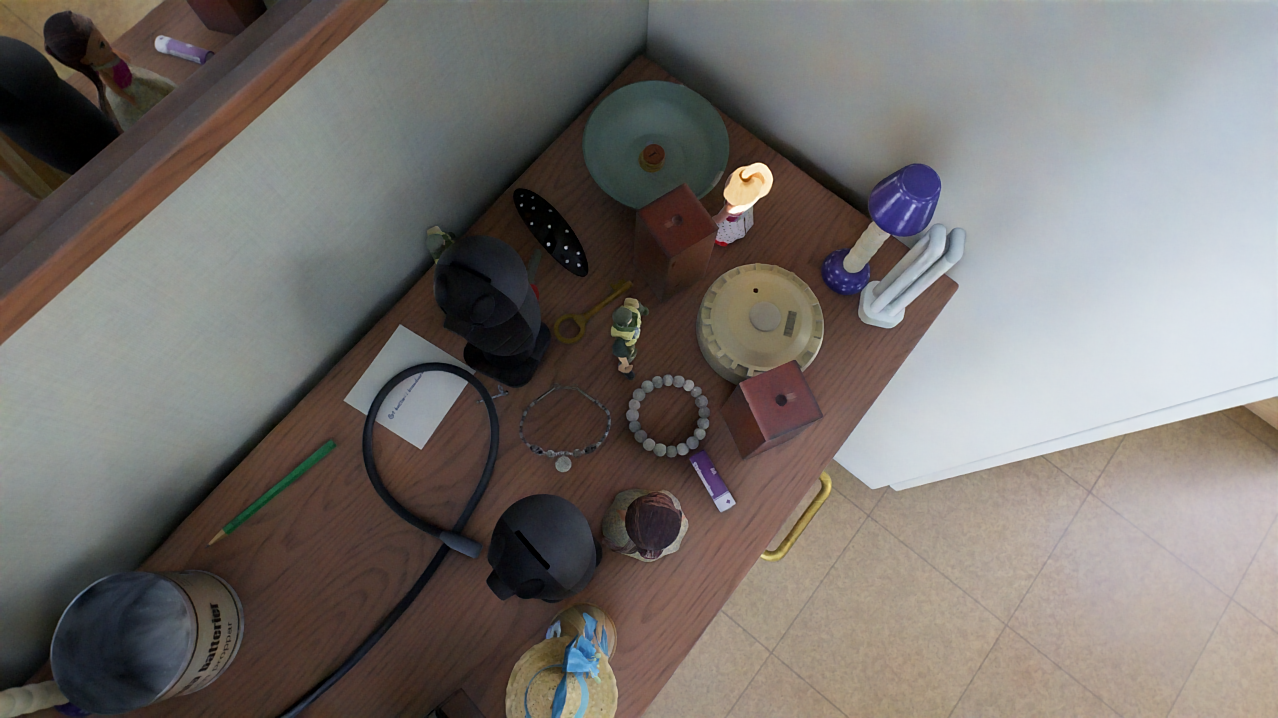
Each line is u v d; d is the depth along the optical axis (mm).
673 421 629
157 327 451
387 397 623
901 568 1383
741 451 614
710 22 665
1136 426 716
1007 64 496
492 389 629
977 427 932
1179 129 451
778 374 540
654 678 575
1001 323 727
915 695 1326
